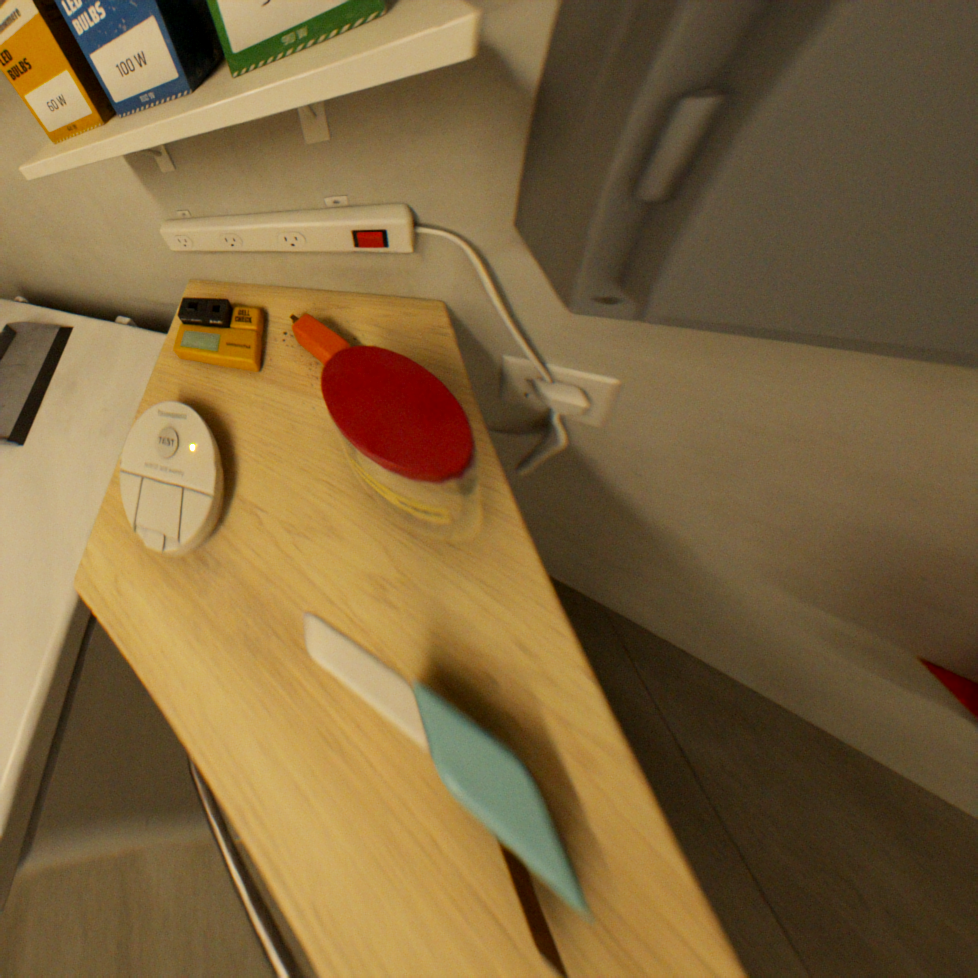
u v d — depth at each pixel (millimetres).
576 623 710
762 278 178
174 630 304
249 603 293
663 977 197
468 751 207
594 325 343
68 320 792
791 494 386
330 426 352
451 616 254
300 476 333
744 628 561
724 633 590
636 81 166
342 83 154
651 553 544
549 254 254
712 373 333
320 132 321
